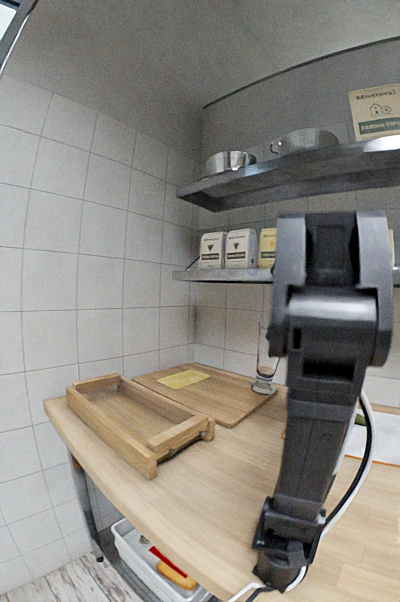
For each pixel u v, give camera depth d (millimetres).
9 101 530
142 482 405
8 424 606
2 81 492
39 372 704
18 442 624
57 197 725
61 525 694
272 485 404
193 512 338
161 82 1012
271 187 940
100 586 605
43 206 691
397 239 694
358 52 680
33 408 679
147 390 738
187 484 411
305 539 197
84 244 822
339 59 741
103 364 901
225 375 1038
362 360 138
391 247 612
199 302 1291
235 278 815
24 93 560
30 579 529
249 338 1095
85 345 842
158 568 550
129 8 776
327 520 225
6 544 506
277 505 210
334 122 805
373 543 228
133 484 396
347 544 240
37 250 691
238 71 1578
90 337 857
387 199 707
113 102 833
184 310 1246
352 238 207
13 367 636
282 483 199
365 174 708
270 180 875
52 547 642
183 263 1225
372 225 148
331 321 146
